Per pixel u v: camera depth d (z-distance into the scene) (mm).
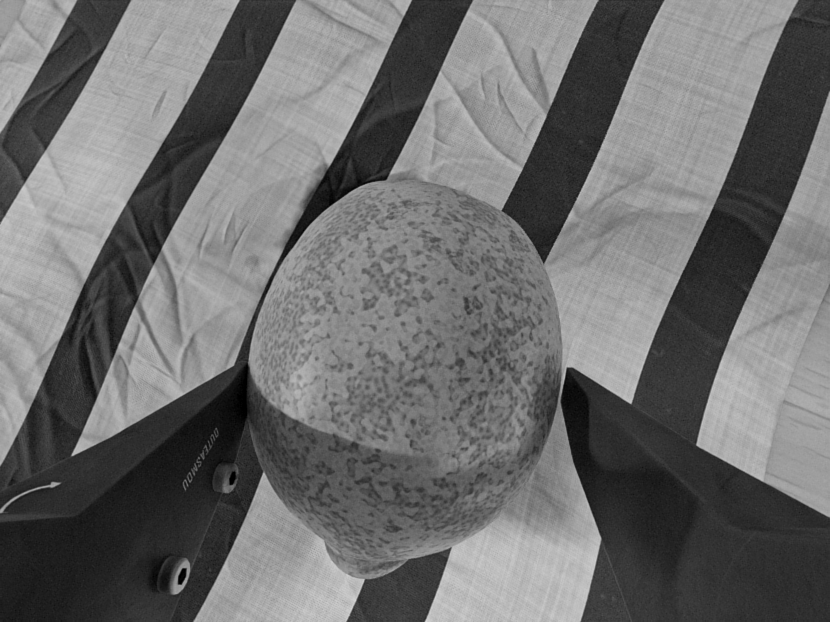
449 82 189
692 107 180
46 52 203
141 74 199
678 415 160
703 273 168
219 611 157
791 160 173
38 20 207
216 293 179
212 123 192
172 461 92
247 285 179
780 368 160
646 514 90
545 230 175
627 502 96
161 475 89
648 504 89
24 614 63
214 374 173
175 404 102
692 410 160
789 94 179
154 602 90
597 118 182
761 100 179
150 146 192
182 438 95
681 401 161
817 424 158
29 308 183
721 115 179
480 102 186
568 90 185
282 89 193
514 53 189
